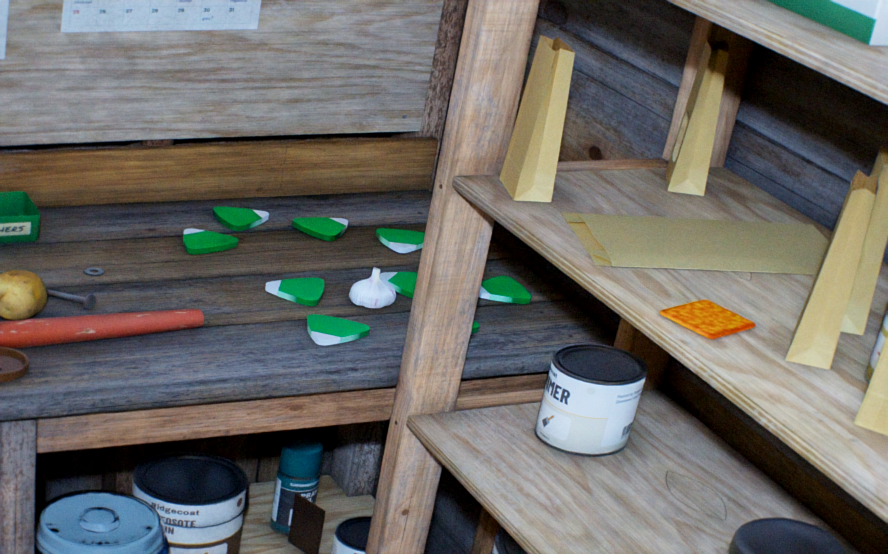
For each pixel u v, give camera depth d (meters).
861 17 1.341
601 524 1.844
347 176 2.619
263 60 2.458
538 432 2.018
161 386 1.966
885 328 1.449
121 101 2.404
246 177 2.549
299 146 2.556
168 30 2.371
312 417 2.124
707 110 1.860
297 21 2.444
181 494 2.525
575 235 1.737
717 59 1.833
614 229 1.754
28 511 2.032
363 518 2.636
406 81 2.573
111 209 2.468
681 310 1.569
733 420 2.063
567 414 1.969
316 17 2.452
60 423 1.979
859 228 1.430
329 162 2.592
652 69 2.134
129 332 2.062
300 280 2.275
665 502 1.905
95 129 2.413
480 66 1.806
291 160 2.564
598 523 1.845
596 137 2.278
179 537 2.530
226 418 2.072
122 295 2.189
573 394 1.953
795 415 1.397
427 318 1.969
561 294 2.409
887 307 1.649
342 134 2.701
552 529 1.823
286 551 2.712
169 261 2.310
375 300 2.221
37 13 2.277
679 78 2.083
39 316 2.101
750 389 1.436
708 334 1.526
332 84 2.526
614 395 1.947
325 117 2.553
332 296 2.261
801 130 1.880
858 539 1.857
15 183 2.402
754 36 1.363
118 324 2.051
